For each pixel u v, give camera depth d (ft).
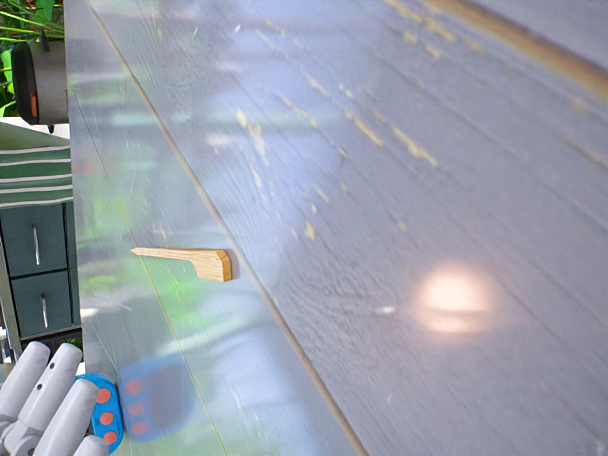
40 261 6.093
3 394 0.668
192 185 0.663
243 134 0.510
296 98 0.416
